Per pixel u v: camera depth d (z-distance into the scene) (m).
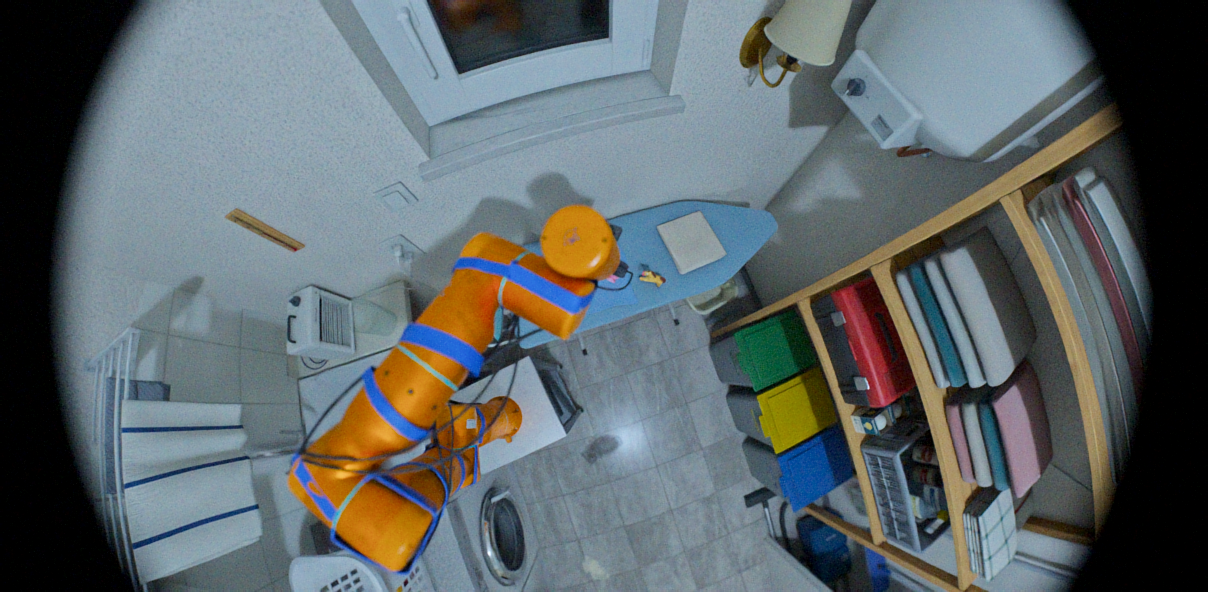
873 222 0.883
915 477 0.715
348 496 0.246
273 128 0.353
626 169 0.869
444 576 0.724
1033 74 0.172
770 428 1.220
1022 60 0.173
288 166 0.432
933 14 0.243
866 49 0.394
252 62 0.247
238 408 0.449
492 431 0.768
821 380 1.272
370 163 0.530
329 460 0.255
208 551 0.257
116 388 0.215
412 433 0.299
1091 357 0.185
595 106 0.620
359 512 0.241
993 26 0.178
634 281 1.019
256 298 0.729
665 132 0.756
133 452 0.198
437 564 0.735
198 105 0.238
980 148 0.316
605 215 1.095
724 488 1.571
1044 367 0.382
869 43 0.382
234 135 0.317
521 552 1.183
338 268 0.802
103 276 0.278
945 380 0.488
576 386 1.766
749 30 0.487
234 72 0.240
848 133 0.853
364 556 0.241
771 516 1.503
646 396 1.743
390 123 0.469
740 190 1.211
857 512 1.118
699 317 1.873
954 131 0.326
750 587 1.371
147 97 0.170
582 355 1.818
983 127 0.284
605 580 1.424
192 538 0.239
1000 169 0.418
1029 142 0.328
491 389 1.042
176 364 0.454
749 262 1.825
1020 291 0.435
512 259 0.417
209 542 0.266
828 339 0.876
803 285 1.382
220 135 0.300
